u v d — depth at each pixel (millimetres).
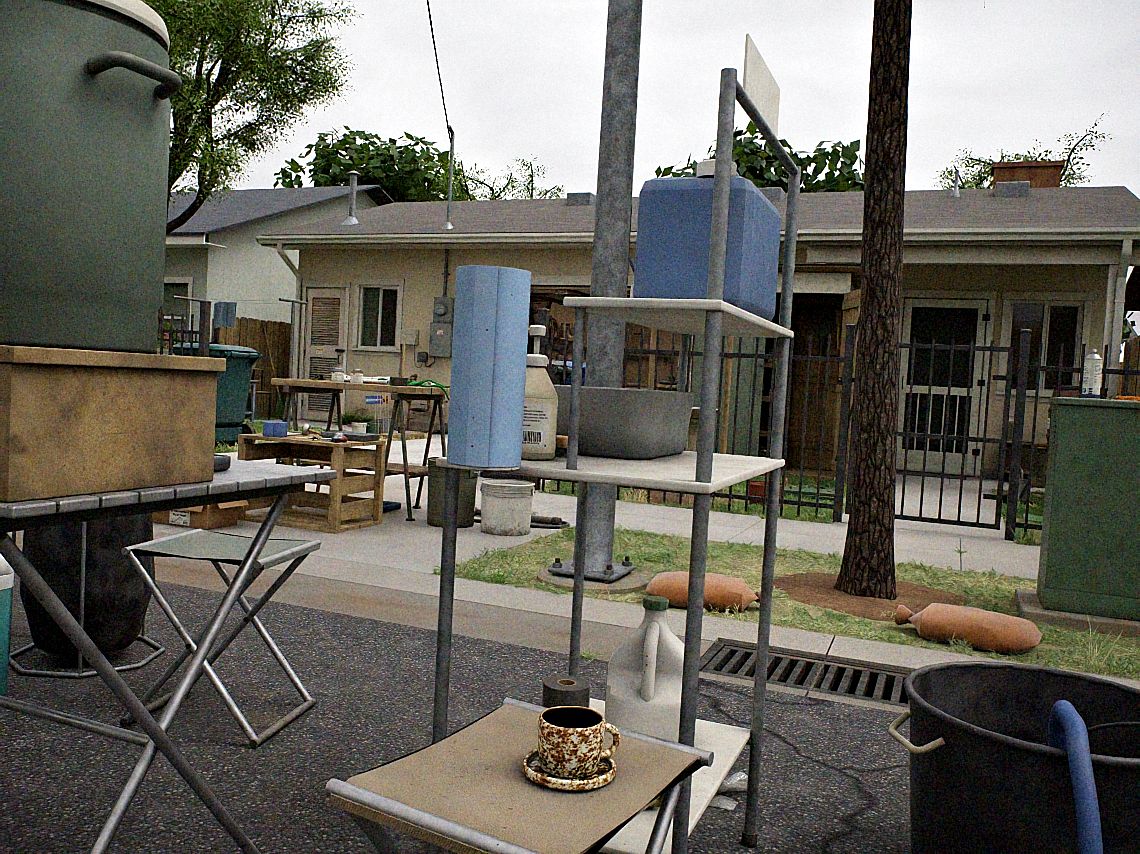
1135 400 3813
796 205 1706
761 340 9341
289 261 14009
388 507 5595
